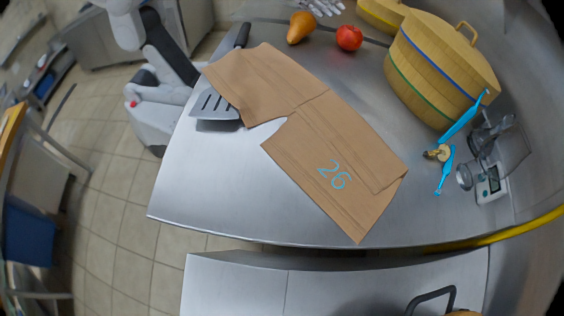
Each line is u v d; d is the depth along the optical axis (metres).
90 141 1.125
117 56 1.341
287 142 0.280
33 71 0.948
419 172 0.277
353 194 0.251
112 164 1.061
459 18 0.321
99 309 0.606
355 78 0.365
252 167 0.262
